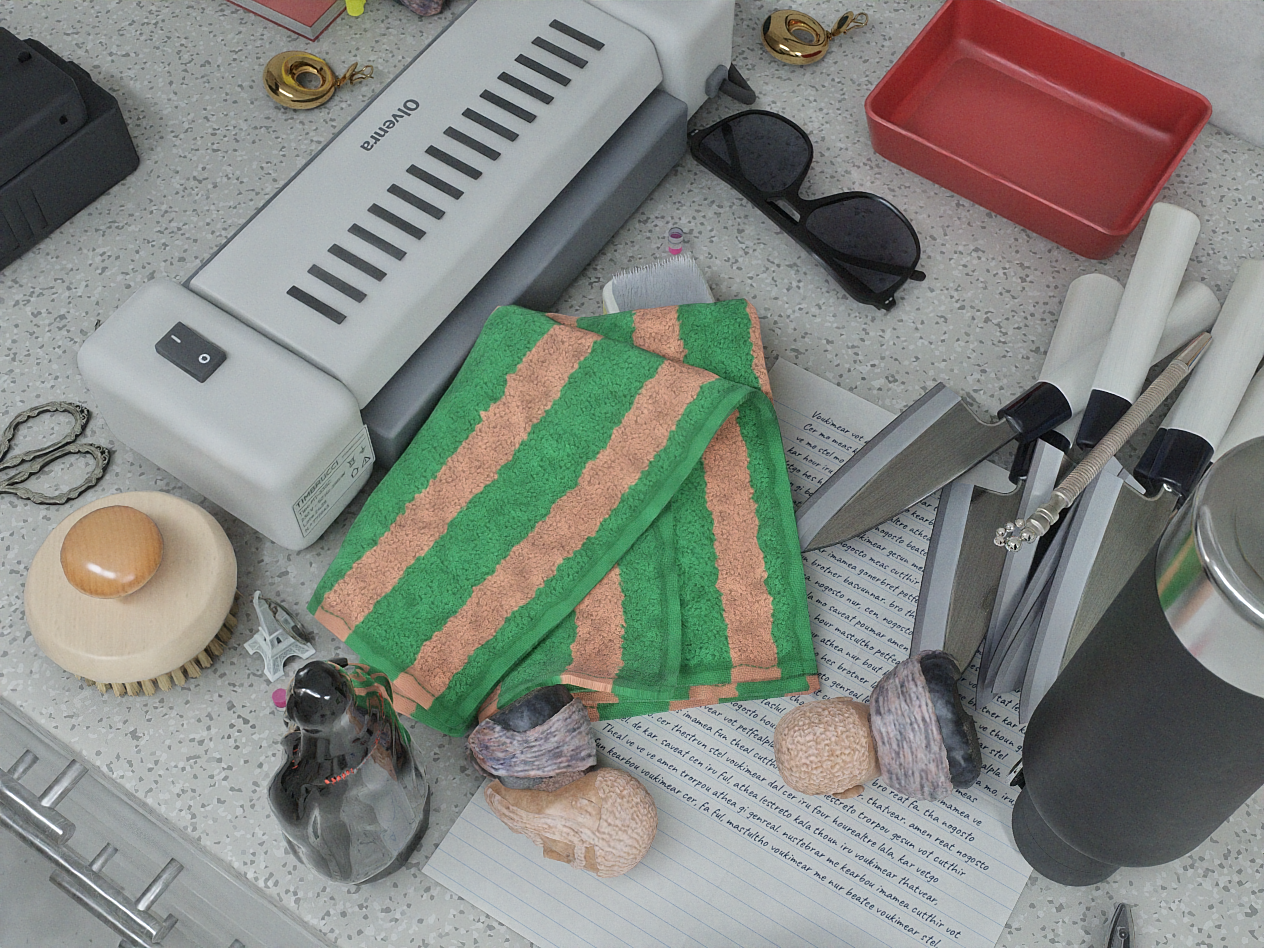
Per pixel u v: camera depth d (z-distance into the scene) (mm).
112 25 907
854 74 889
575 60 787
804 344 797
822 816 675
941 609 717
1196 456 724
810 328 802
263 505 692
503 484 721
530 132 767
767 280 817
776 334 800
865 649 713
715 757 688
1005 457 764
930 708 637
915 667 649
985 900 657
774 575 707
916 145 823
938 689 640
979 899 657
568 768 639
